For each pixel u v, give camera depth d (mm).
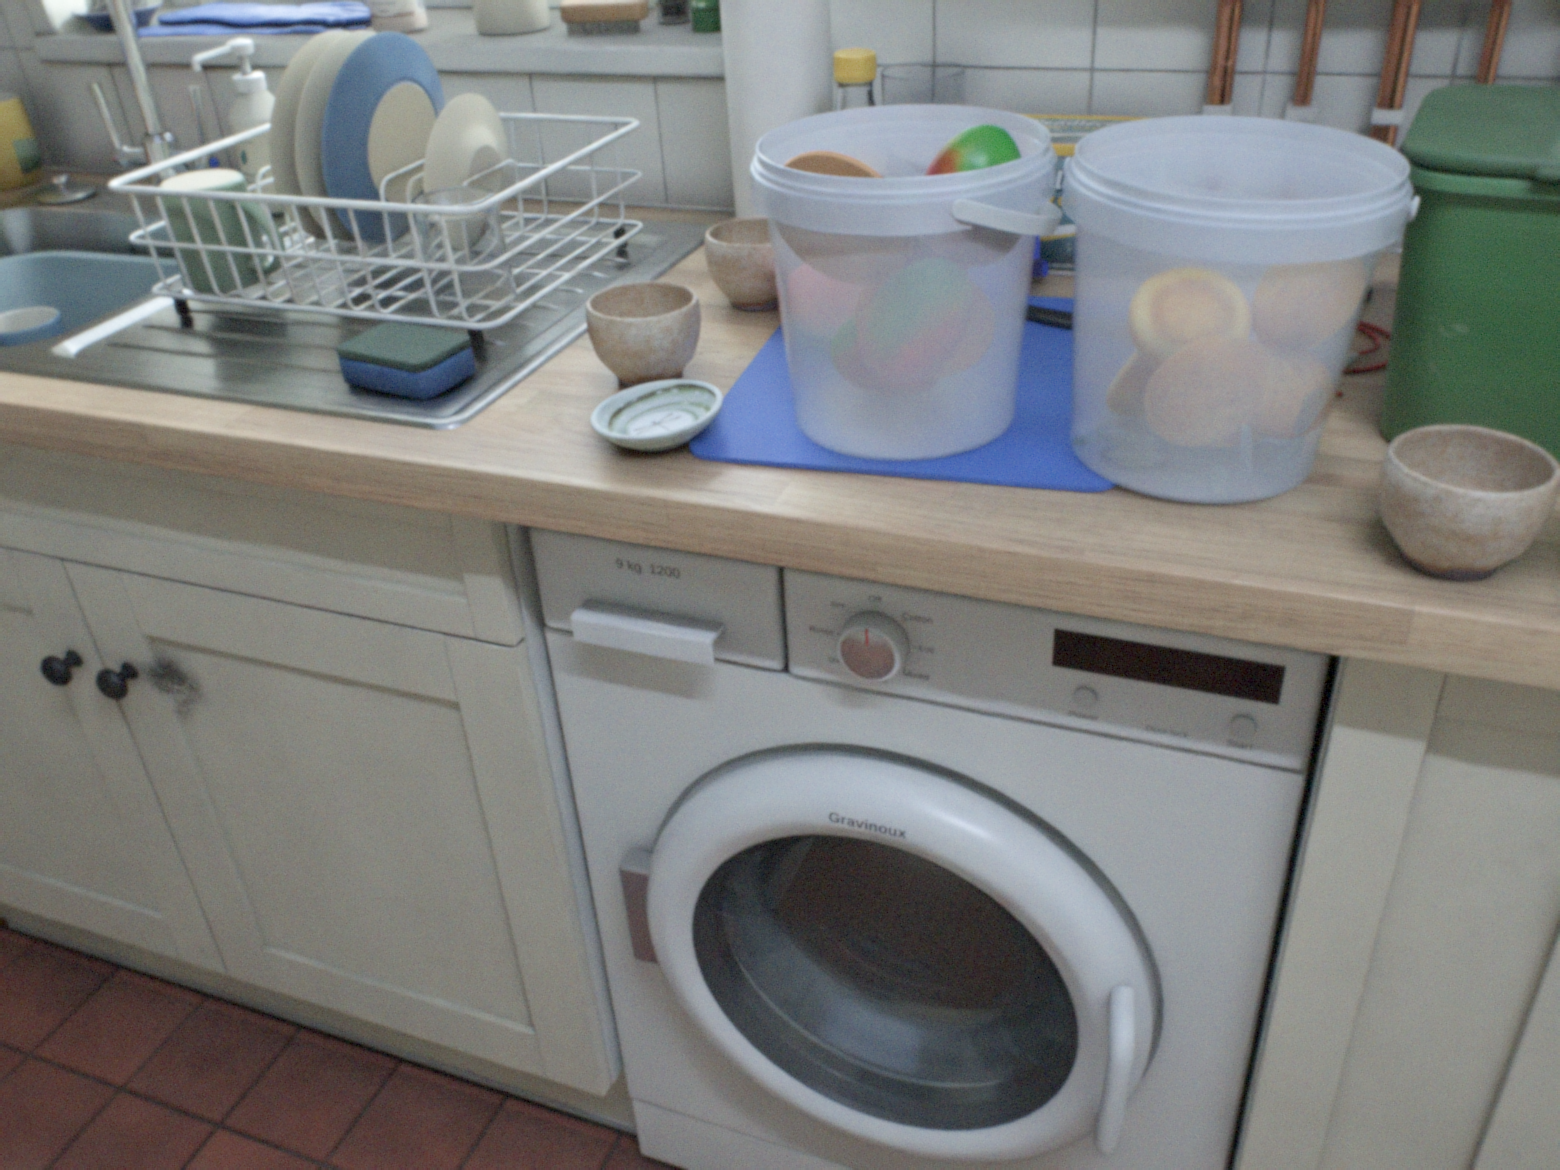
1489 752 810
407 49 1267
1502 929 873
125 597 1238
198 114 1499
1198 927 998
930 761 1023
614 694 1104
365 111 1220
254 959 1506
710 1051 1318
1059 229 1184
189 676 1280
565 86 1434
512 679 1096
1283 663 852
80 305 1575
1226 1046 1051
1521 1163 960
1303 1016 965
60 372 1132
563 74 1428
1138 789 952
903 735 1009
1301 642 766
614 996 1331
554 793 1178
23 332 1467
